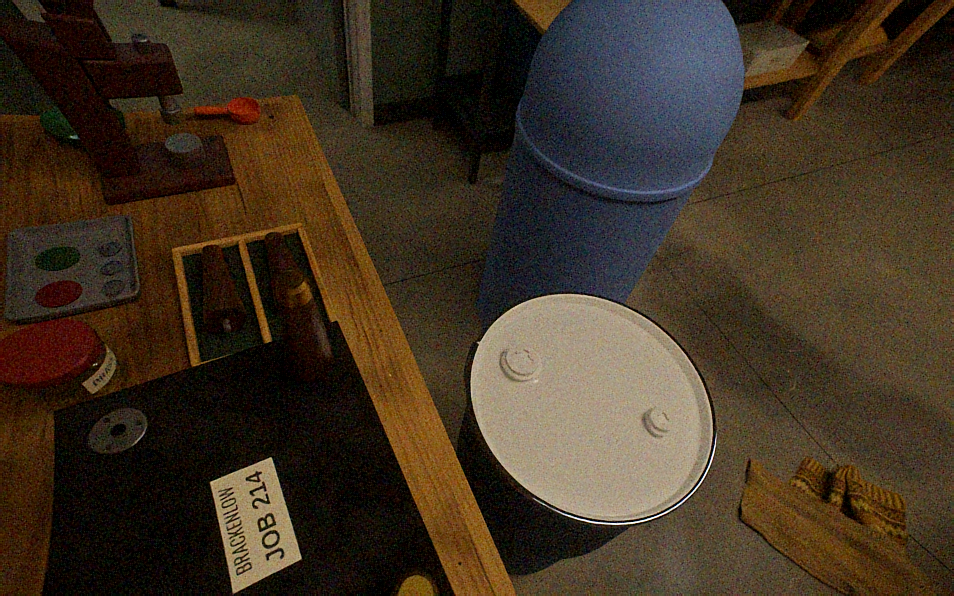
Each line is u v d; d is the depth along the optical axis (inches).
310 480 17.67
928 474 63.97
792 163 101.52
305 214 30.88
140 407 18.51
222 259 26.69
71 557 15.79
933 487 63.09
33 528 19.79
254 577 15.76
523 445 30.65
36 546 19.50
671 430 31.89
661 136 39.08
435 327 67.79
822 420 66.42
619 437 31.65
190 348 23.95
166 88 27.13
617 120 38.83
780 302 78.24
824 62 109.97
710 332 73.02
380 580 16.11
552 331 35.79
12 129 32.00
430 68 89.34
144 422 18.18
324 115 92.80
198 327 25.19
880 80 124.77
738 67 39.52
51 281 25.81
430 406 24.27
